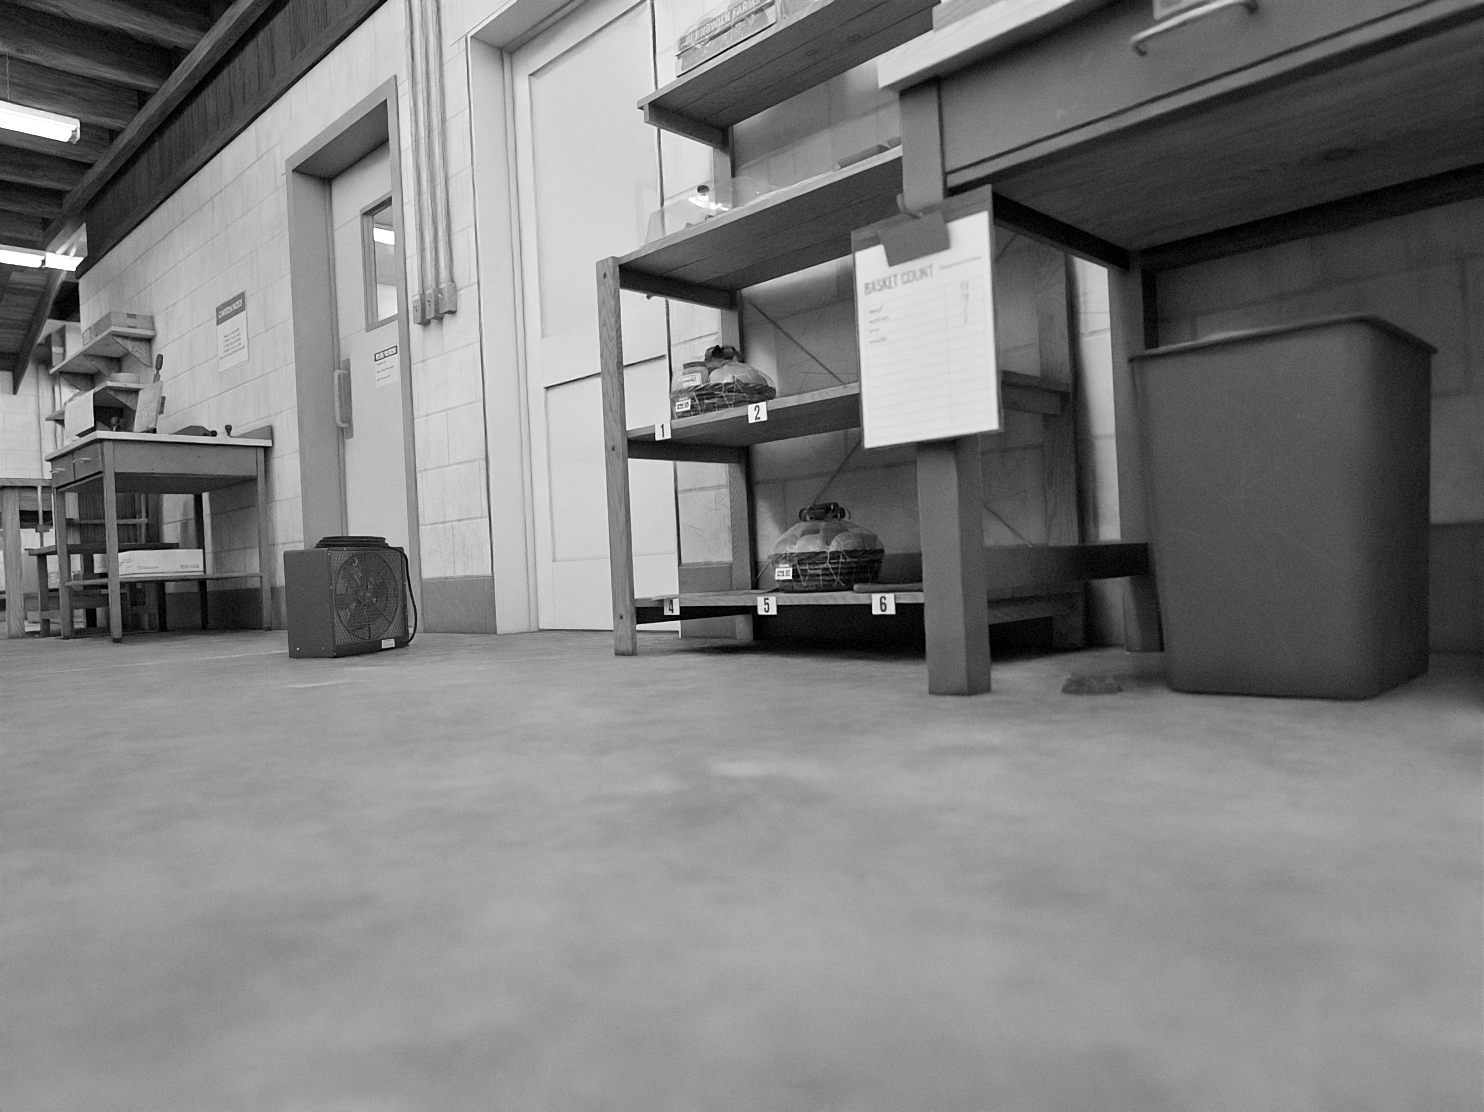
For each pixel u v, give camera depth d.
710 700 1.475
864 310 1.460
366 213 4.474
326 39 4.246
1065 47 1.259
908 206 1.420
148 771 1.108
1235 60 1.122
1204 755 0.920
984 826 0.715
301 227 4.580
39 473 11.153
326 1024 0.444
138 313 6.219
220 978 0.503
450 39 3.602
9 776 1.120
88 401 6.010
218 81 5.331
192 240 5.513
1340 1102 0.343
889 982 0.459
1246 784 0.802
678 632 3.134
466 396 3.613
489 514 3.534
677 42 2.390
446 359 3.700
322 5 4.445
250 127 4.899
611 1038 0.417
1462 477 1.583
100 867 0.722
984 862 0.631
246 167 4.951
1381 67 1.135
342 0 4.311
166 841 0.789
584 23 3.326
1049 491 2.040
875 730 1.143
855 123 2.376
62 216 7.686
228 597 5.313
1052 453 2.033
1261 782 0.806
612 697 1.568
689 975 0.478
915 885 0.594
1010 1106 0.351
